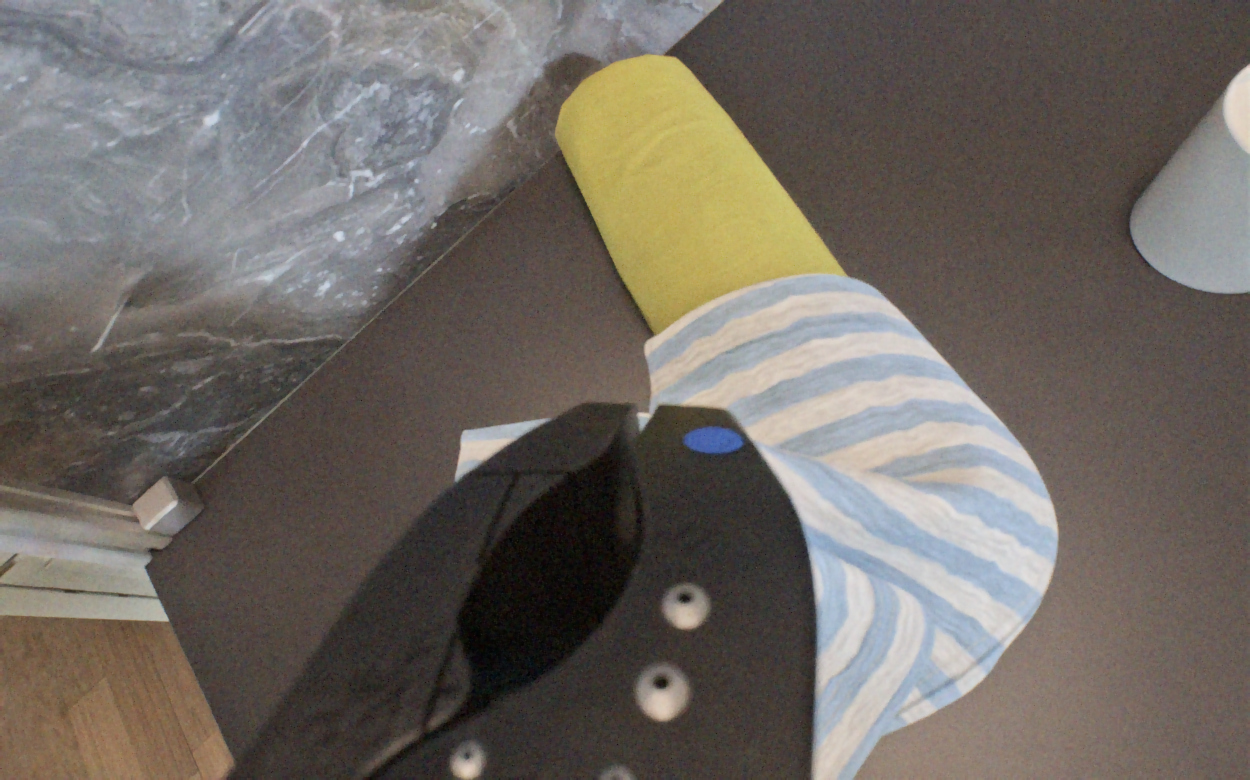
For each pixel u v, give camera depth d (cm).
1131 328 24.5
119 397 26.7
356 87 25.3
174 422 29.2
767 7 35.3
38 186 20.3
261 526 30.2
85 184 21.2
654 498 10.6
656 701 7.3
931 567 18.2
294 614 28.1
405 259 32.4
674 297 24.6
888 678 18.8
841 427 19.9
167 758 103.6
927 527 16.8
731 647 7.9
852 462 19.5
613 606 13.9
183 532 31.1
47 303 22.6
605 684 7.7
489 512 10.6
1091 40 29.7
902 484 16.9
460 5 26.0
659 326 25.6
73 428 26.1
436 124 28.8
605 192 27.5
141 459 29.3
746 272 23.2
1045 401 24.2
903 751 21.1
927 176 29.0
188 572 30.2
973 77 30.4
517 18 28.2
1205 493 21.9
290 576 28.8
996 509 17.7
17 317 22.3
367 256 30.7
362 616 9.0
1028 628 21.6
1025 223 27.1
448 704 7.7
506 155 32.7
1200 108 27.2
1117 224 26.1
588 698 7.5
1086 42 29.7
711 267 23.8
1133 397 23.6
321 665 8.4
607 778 6.7
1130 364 24.0
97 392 25.9
